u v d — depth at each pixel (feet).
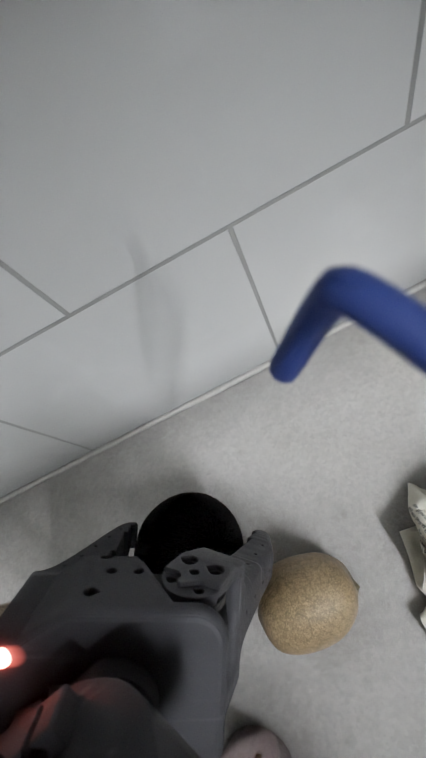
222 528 0.589
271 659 0.670
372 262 0.701
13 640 0.330
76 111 0.332
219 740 0.341
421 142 0.508
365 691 0.618
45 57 0.295
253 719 0.647
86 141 0.355
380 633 0.639
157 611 0.336
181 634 0.334
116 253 0.472
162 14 0.300
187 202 0.450
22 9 0.270
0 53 0.284
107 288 0.513
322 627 0.545
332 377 0.824
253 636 0.691
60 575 0.415
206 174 0.429
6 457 0.792
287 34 0.344
